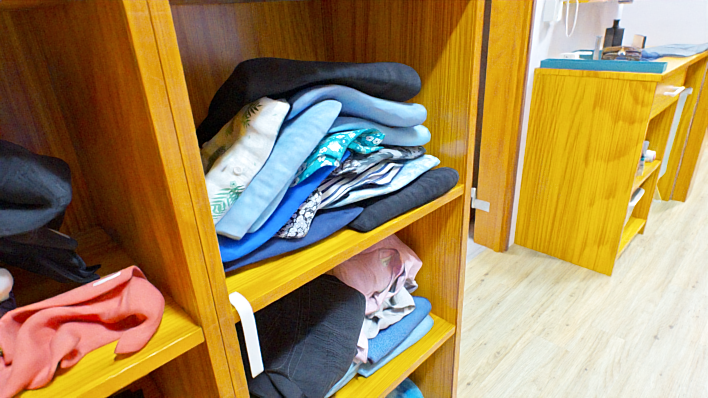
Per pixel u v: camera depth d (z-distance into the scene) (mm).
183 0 547
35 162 408
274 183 567
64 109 645
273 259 613
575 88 1718
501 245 2064
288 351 729
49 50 592
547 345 1511
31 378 411
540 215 2003
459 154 817
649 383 1343
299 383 694
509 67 1758
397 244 973
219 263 477
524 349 1499
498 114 1859
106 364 442
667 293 1738
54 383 422
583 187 1820
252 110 577
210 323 490
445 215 890
